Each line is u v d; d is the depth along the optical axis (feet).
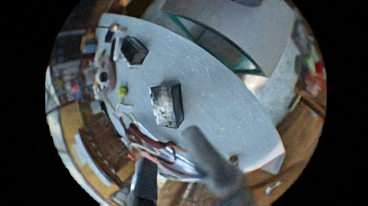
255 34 0.532
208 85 0.506
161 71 0.604
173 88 0.473
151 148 1.054
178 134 0.717
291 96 1.805
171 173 1.238
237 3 0.443
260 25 0.451
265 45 0.520
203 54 0.465
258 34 0.514
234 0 0.417
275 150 0.358
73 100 2.154
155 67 0.615
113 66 0.837
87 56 1.202
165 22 3.368
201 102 0.552
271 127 0.377
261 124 0.415
